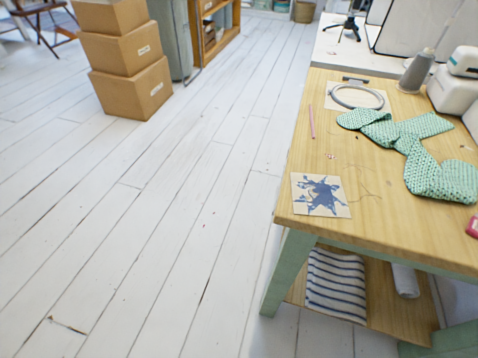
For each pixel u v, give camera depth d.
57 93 2.000
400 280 0.804
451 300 0.827
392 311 0.777
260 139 1.698
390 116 0.545
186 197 1.309
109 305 0.928
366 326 0.745
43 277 0.987
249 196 1.335
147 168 1.448
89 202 1.257
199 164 1.493
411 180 0.427
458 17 0.756
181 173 1.433
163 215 1.225
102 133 1.661
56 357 0.812
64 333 0.859
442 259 0.333
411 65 0.645
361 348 0.870
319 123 0.550
